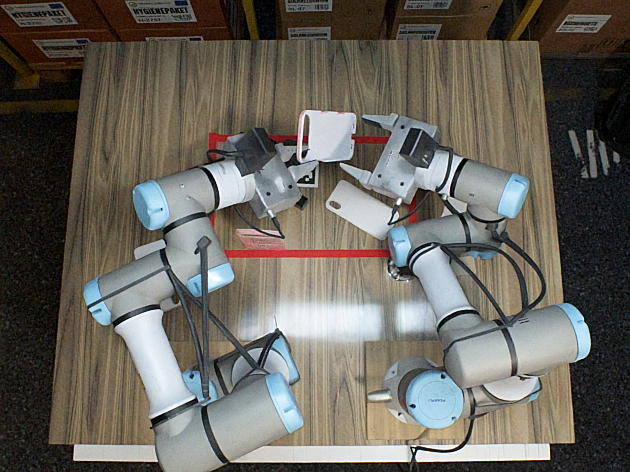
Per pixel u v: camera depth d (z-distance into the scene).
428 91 1.177
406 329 1.073
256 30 1.859
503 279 1.093
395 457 1.027
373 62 1.191
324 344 1.067
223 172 0.722
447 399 0.840
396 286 1.091
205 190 0.702
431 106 1.170
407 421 0.994
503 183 0.738
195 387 0.844
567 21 1.787
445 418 0.835
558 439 1.030
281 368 0.829
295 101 1.172
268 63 1.191
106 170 1.141
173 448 0.618
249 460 1.026
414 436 1.024
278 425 0.628
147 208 0.664
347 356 1.063
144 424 1.037
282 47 1.199
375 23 1.830
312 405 1.044
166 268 0.665
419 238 0.797
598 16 1.757
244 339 1.069
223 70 1.188
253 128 0.686
